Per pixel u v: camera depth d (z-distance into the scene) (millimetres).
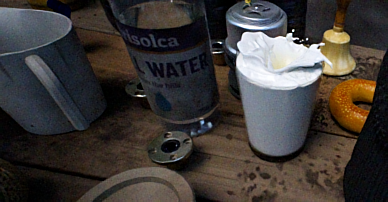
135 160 299
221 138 337
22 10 292
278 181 304
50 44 258
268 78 244
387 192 243
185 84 278
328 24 1990
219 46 440
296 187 302
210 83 304
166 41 242
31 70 256
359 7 2303
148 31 232
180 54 255
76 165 286
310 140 354
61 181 272
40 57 252
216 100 327
